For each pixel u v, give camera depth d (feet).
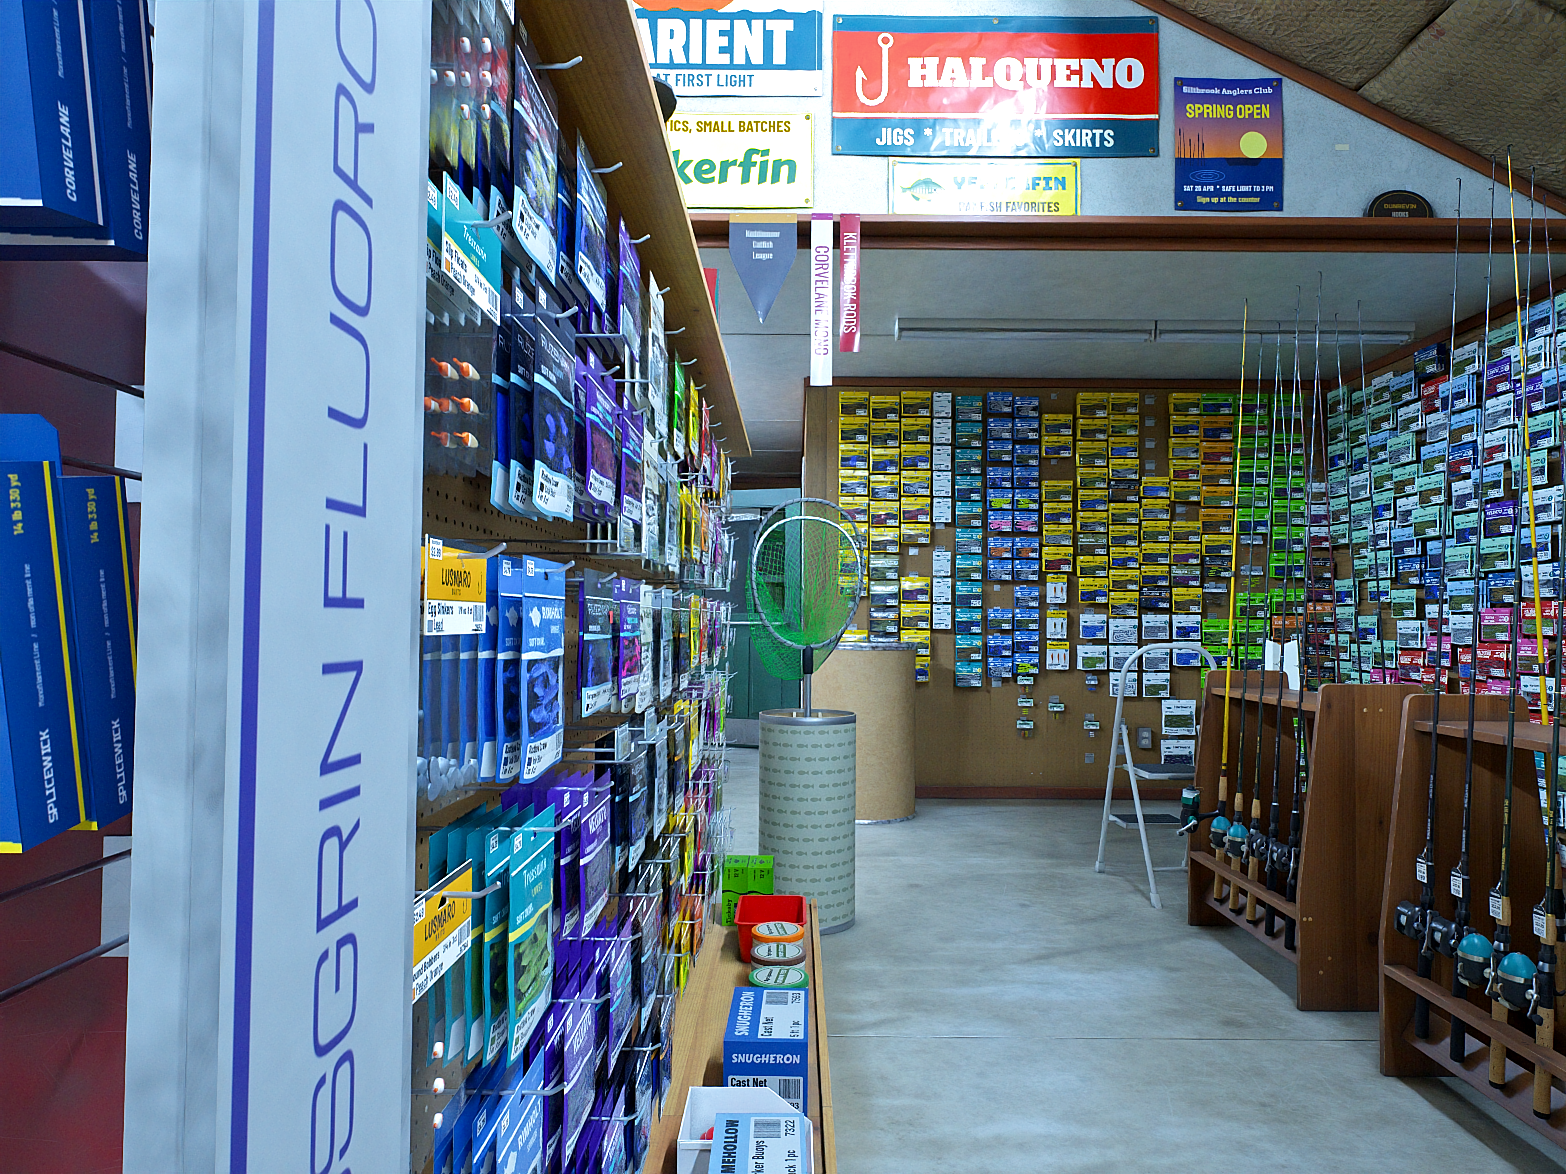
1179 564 18.140
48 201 1.022
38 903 1.441
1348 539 17.243
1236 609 17.913
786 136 11.641
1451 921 7.083
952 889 11.892
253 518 1.017
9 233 1.119
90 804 1.096
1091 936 10.152
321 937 1.170
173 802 0.910
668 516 4.634
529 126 2.386
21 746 0.991
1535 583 6.921
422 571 1.813
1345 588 17.383
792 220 11.148
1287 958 8.679
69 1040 1.435
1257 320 14.695
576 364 2.965
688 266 4.638
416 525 1.457
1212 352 16.450
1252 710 10.596
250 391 1.010
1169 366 17.369
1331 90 11.614
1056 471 18.201
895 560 17.930
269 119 1.042
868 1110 6.512
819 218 11.149
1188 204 11.610
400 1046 1.408
